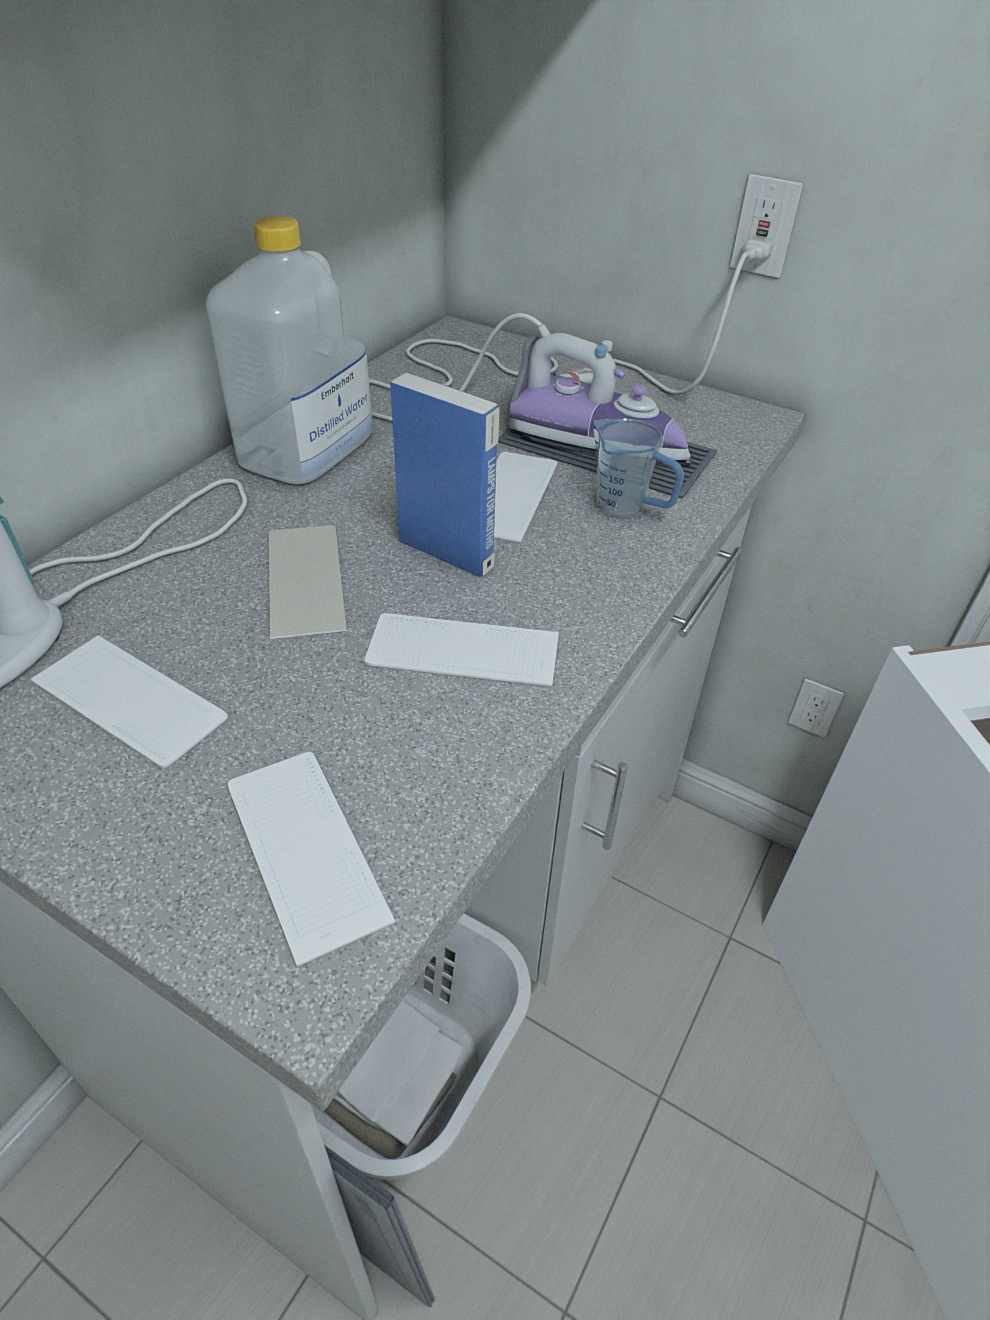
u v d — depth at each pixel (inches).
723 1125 54.40
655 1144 53.48
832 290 44.10
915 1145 48.37
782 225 43.37
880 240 41.69
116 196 34.12
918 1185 48.54
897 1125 49.91
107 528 38.21
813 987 57.92
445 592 35.62
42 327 33.52
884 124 38.95
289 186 41.56
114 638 33.06
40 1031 46.65
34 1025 46.46
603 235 48.63
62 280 33.50
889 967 48.81
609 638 33.83
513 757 29.31
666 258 47.54
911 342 43.60
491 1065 46.73
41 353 33.88
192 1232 49.46
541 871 46.43
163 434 40.62
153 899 25.06
